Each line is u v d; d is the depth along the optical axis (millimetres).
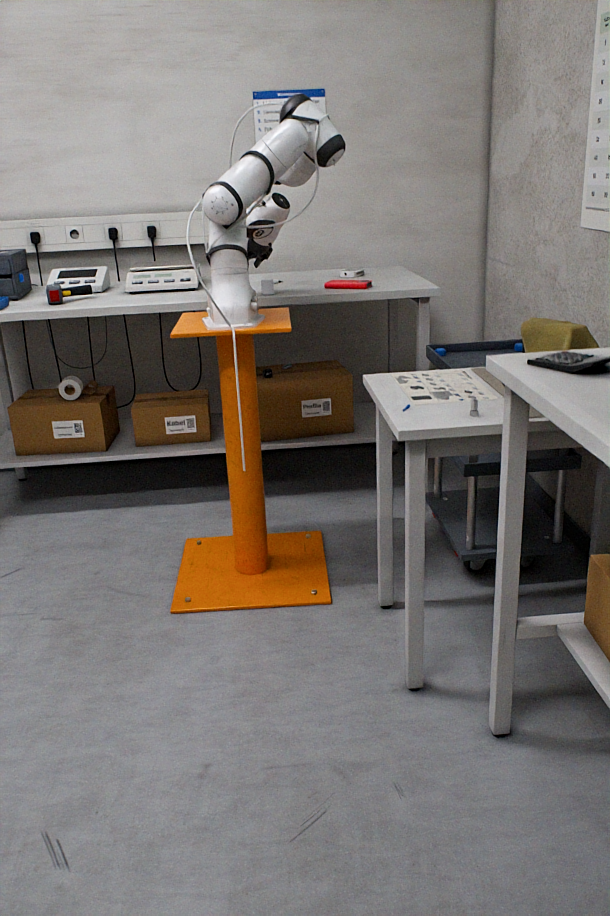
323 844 1547
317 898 1433
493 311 3419
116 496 3275
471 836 1549
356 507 3062
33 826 1623
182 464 3600
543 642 2156
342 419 3122
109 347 3472
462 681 2011
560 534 2435
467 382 2034
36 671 2134
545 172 2738
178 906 1431
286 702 1963
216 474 3462
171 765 1772
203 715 1930
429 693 1971
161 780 1730
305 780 1711
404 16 3113
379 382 2075
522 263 3025
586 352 1536
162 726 1899
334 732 1851
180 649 2202
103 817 1637
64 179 3215
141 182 3244
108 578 2610
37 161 3182
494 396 1903
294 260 3409
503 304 3280
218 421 3368
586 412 1180
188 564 2651
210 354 3522
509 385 1425
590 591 1655
